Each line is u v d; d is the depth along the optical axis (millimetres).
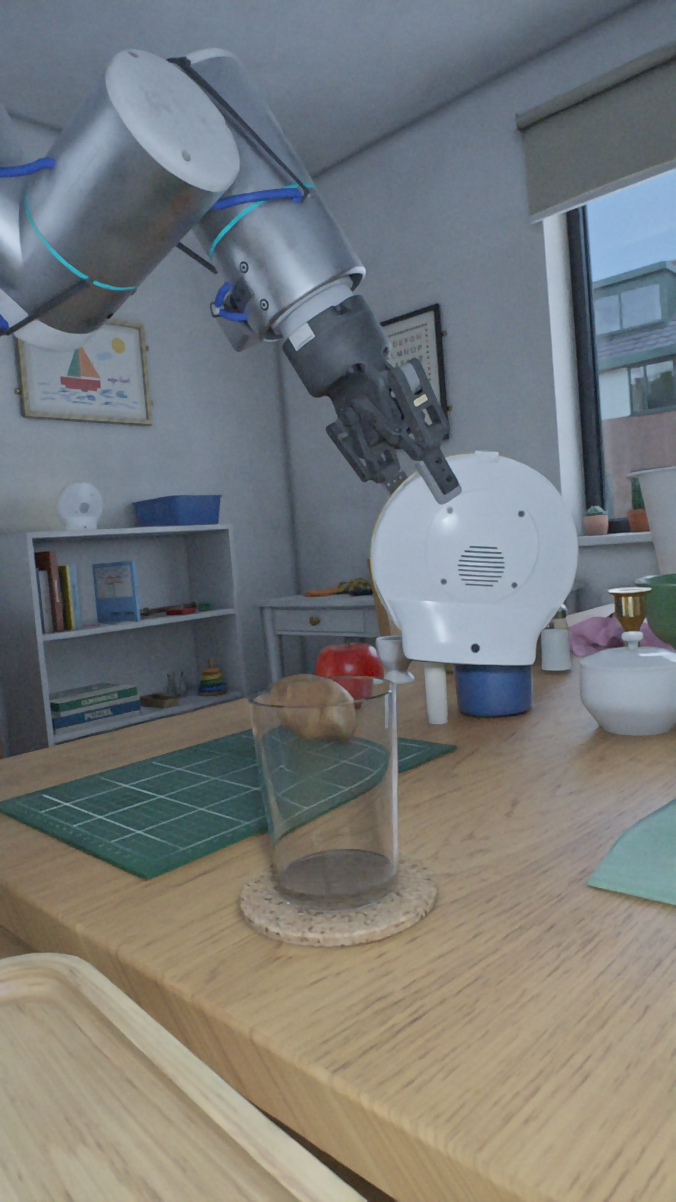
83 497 2519
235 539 3249
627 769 541
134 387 2882
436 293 2827
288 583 3471
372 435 598
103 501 2796
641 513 2421
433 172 2778
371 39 2312
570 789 509
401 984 298
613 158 2303
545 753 598
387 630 1543
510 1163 205
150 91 448
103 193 470
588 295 2630
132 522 2885
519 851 416
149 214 481
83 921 372
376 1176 235
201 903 383
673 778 513
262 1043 270
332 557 3343
